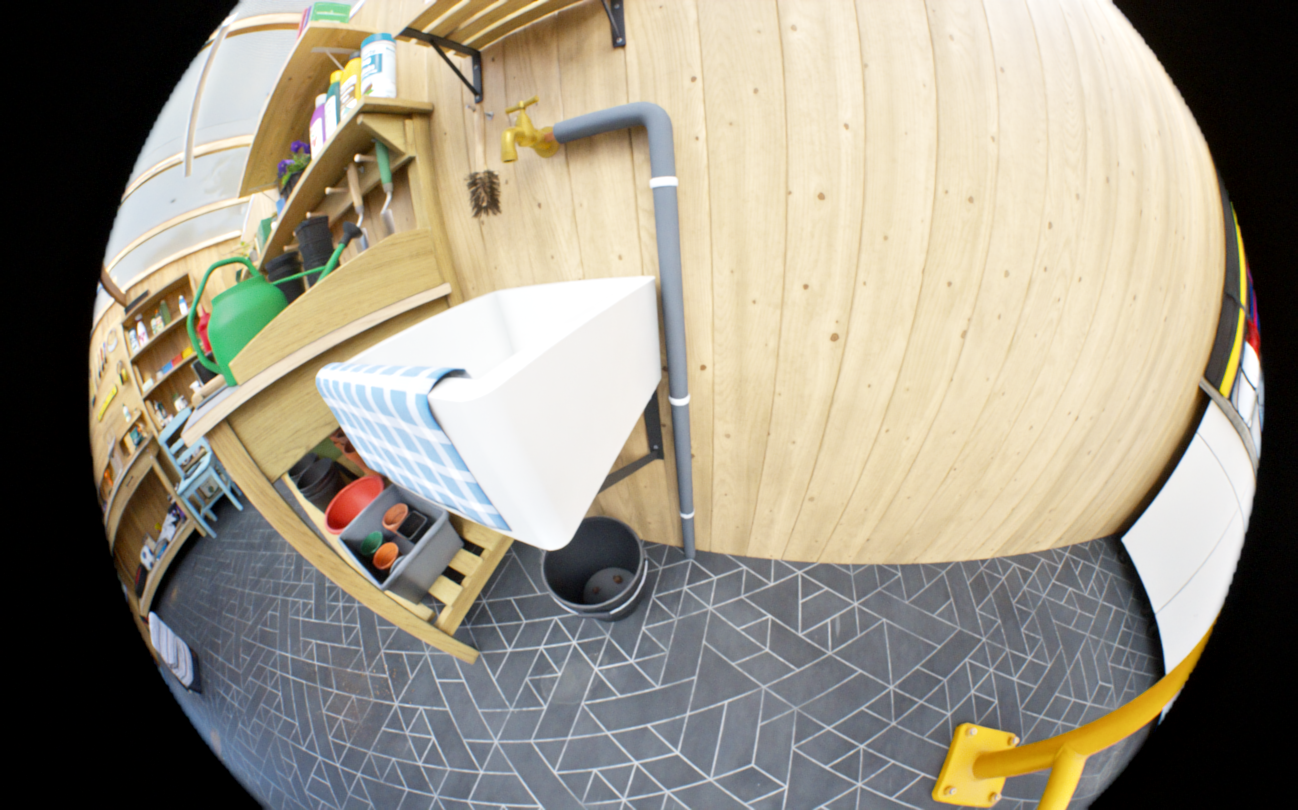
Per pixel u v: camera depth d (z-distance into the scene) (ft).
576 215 1.578
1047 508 1.742
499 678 1.883
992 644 1.506
